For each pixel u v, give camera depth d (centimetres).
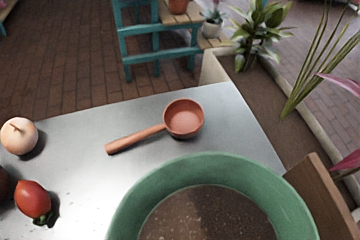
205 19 152.7
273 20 92.7
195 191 30.1
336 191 26.9
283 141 94.8
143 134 38.5
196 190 30.6
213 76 123.3
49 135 40.0
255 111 104.4
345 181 83.0
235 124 45.3
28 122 35.0
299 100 86.0
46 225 28.8
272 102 109.3
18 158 36.1
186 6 126.9
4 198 30.8
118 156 38.8
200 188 30.9
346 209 25.2
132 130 42.5
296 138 96.4
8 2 221.5
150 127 39.4
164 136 42.2
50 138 39.6
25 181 28.1
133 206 24.7
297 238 24.0
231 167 28.9
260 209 29.0
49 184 34.0
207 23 144.9
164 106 46.8
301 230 23.8
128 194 23.7
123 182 35.9
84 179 35.4
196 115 43.6
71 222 30.7
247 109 48.2
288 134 97.4
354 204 76.9
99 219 31.7
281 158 89.3
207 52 124.2
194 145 41.5
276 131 97.9
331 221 27.0
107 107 45.5
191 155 27.4
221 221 28.1
